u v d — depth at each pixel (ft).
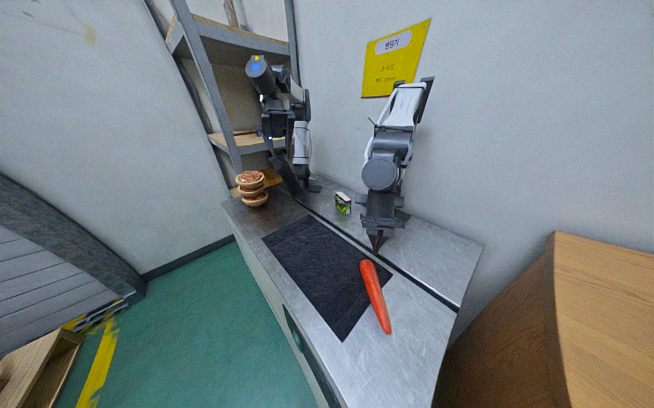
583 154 1.303
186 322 3.431
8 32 2.535
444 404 1.953
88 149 3.023
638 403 0.751
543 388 0.934
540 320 1.139
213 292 3.888
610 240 1.381
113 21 2.811
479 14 1.398
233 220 2.216
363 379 0.960
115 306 3.692
